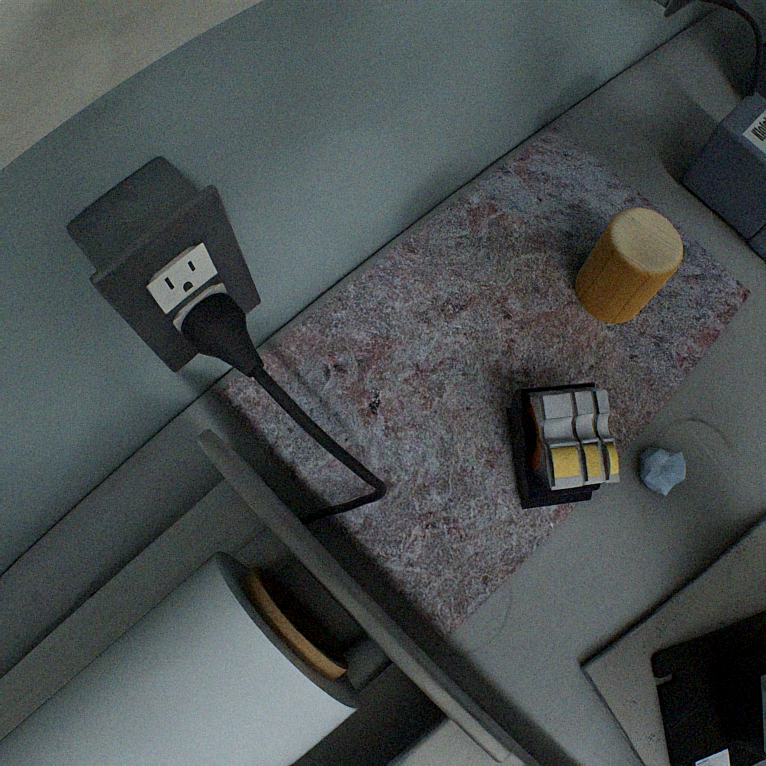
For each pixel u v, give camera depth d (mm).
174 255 254
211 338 289
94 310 306
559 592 427
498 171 552
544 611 423
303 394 478
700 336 495
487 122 483
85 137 217
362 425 469
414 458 460
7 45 158
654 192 550
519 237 527
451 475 456
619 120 584
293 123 311
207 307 290
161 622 277
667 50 632
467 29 349
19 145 194
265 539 376
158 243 239
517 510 446
